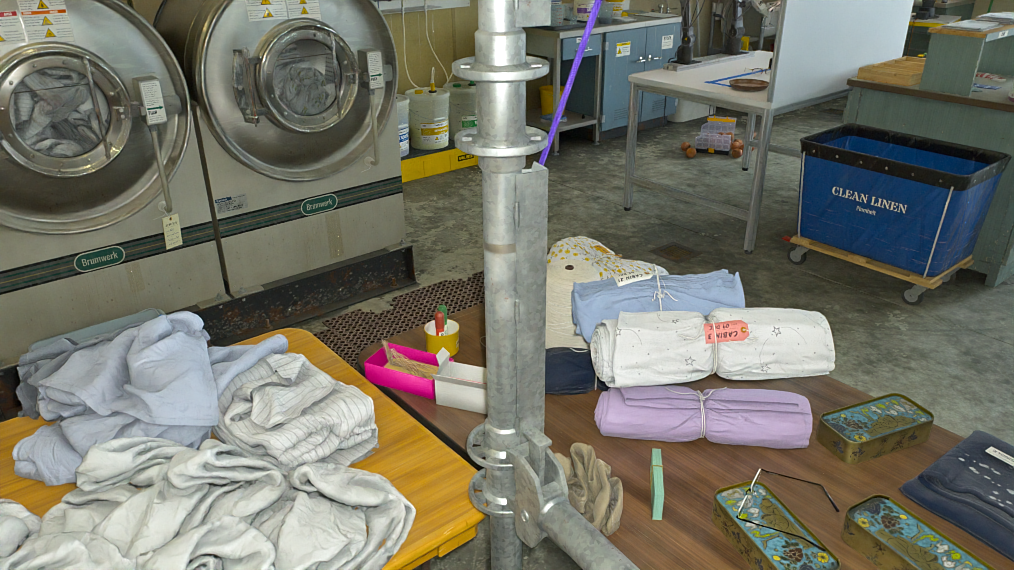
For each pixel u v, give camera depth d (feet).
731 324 4.399
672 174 17.399
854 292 12.016
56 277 9.136
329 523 3.596
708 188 16.514
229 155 9.985
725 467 4.576
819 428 4.759
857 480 4.464
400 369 5.409
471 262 13.140
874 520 3.973
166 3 10.440
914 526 3.933
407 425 4.808
